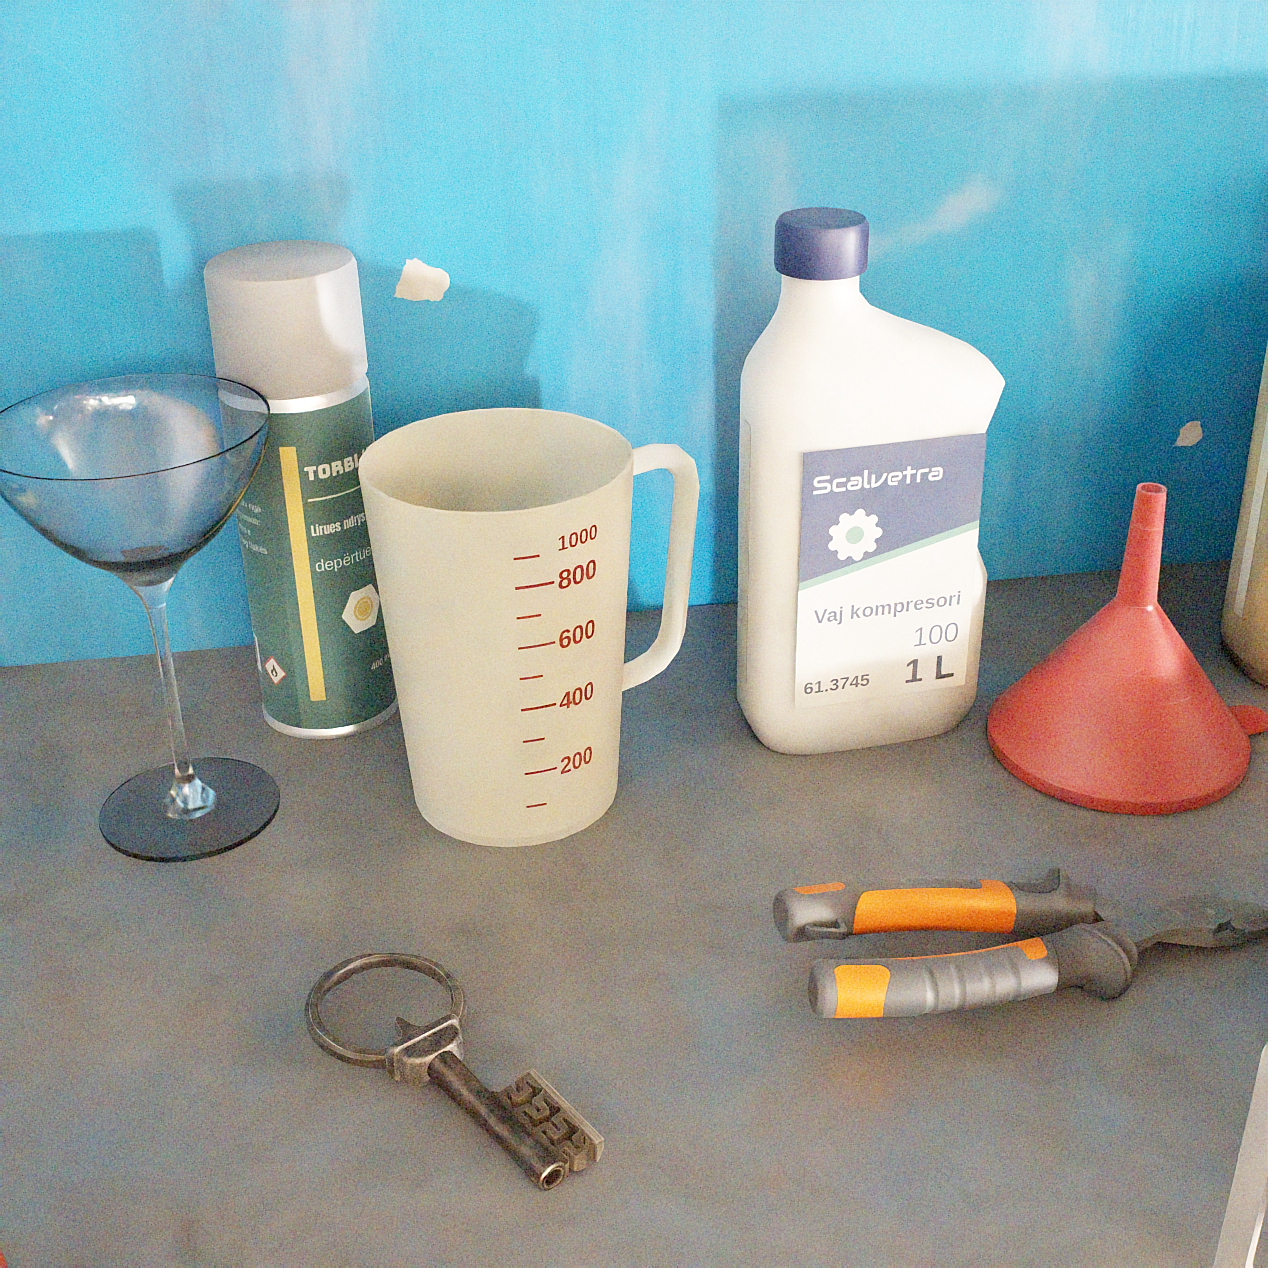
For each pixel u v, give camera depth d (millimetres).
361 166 744
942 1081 565
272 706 767
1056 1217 512
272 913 651
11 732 773
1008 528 883
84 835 699
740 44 744
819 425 667
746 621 730
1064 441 864
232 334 678
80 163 724
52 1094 565
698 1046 582
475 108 740
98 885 669
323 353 683
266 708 775
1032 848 681
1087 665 714
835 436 670
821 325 660
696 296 797
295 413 689
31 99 708
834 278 650
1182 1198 517
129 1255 504
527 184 759
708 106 755
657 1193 523
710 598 875
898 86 764
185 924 646
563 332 795
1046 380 846
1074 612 860
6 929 644
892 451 679
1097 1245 502
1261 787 716
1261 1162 437
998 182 793
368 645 753
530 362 799
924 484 690
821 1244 504
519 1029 591
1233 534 907
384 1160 537
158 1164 537
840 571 699
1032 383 846
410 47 723
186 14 702
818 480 677
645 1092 563
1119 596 712
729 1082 566
